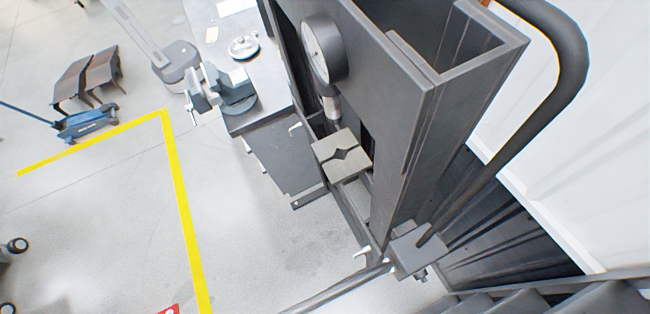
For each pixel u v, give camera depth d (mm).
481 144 723
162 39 3019
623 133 403
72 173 2278
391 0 331
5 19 3724
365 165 889
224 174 2076
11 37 3473
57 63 3065
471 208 929
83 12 3534
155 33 3092
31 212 2144
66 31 3366
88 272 1848
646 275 430
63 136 2374
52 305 1773
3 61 3231
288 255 1727
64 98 2447
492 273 993
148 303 1700
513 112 588
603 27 385
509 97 584
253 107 1166
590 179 500
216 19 1513
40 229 2059
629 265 505
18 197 2232
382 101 272
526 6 147
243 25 1453
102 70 2618
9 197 2245
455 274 1345
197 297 1678
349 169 890
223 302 1645
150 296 1719
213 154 2180
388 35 227
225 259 1767
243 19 1479
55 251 1955
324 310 1554
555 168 556
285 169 1567
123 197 2098
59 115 2644
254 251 1767
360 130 1747
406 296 1534
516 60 219
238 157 2134
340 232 1752
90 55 3041
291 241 1766
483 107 270
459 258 1212
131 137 2383
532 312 735
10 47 3361
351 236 1731
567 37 136
